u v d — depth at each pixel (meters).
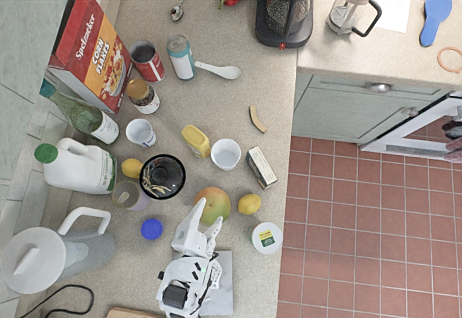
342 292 1.567
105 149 0.805
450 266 1.600
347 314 1.542
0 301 0.603
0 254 0.588
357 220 1.656
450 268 1.600
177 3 0.918
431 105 1.083
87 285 0.723
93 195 0.775
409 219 1.659
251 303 0.715
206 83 0.854
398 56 0.877
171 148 0.807
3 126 0.212
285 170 0.794
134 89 0.733
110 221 0.760
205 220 0.687
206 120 0.827
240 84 0.853
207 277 0.579
